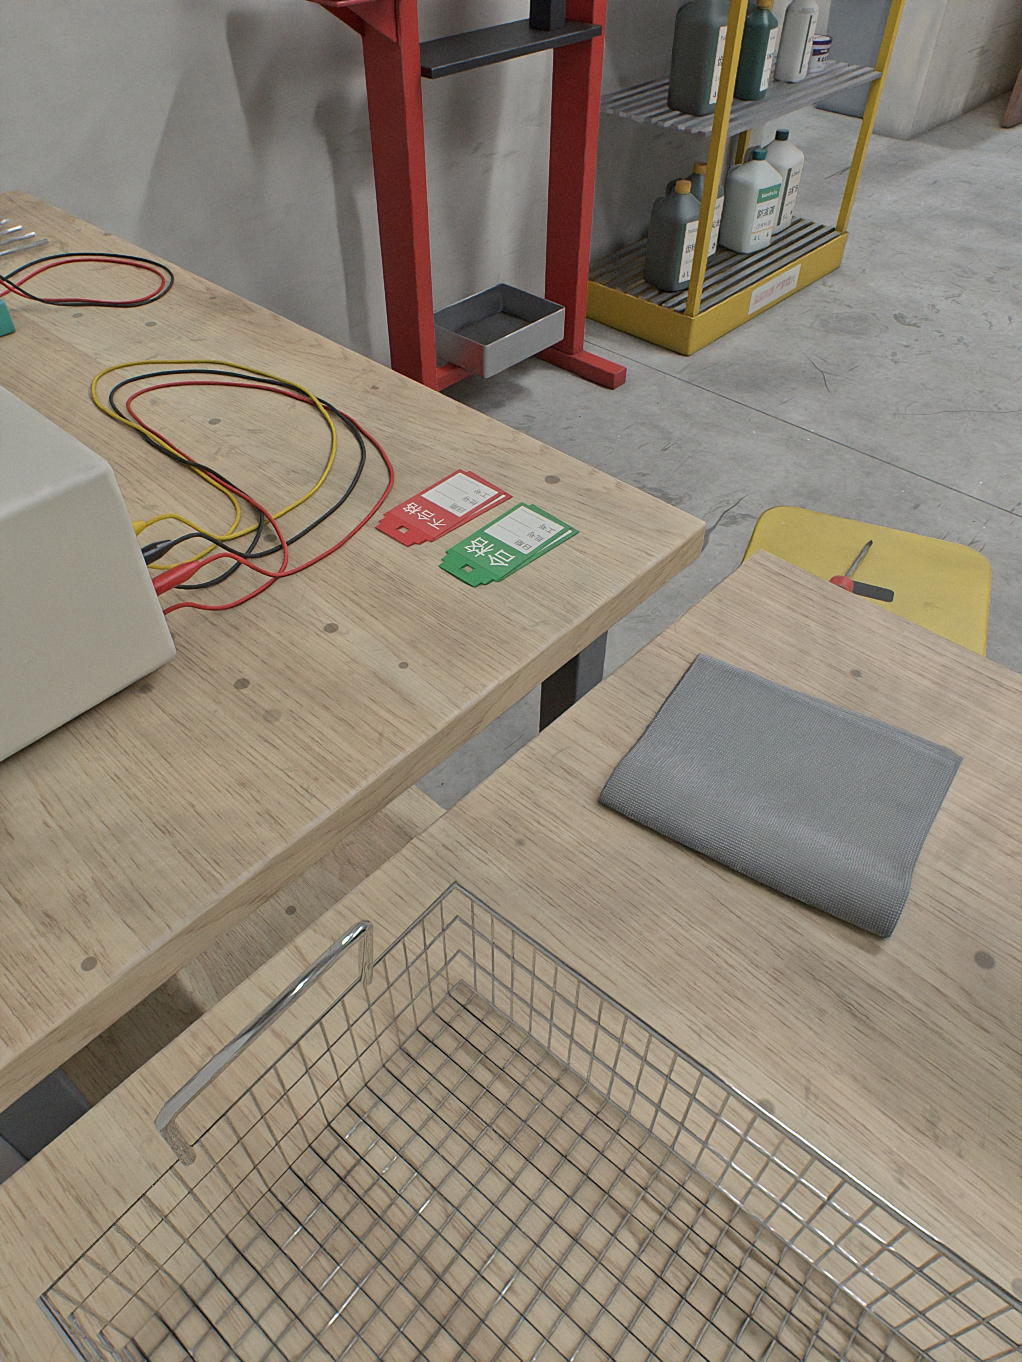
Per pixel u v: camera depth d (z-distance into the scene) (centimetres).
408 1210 40.9
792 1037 46.5
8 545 50.3
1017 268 330.1
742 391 266.8
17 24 157.0
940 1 397.8
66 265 114.1
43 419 55.7
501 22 230.4
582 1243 40.1
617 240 308.5
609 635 193.8
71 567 53.9
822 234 319.9
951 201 378.0
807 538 110.3
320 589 70.8
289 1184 41.7
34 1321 38.0
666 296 282.6
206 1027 46.7
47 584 53.3
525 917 51.2
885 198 380.2
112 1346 34.5
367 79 189.7
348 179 220.1
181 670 64.6
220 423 87.9
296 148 206.2
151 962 50.3
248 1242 40.0
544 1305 38.5
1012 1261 39.7
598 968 49.0
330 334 238.9
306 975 32.2
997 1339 37.7
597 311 295.7
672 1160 42.4
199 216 197.3
